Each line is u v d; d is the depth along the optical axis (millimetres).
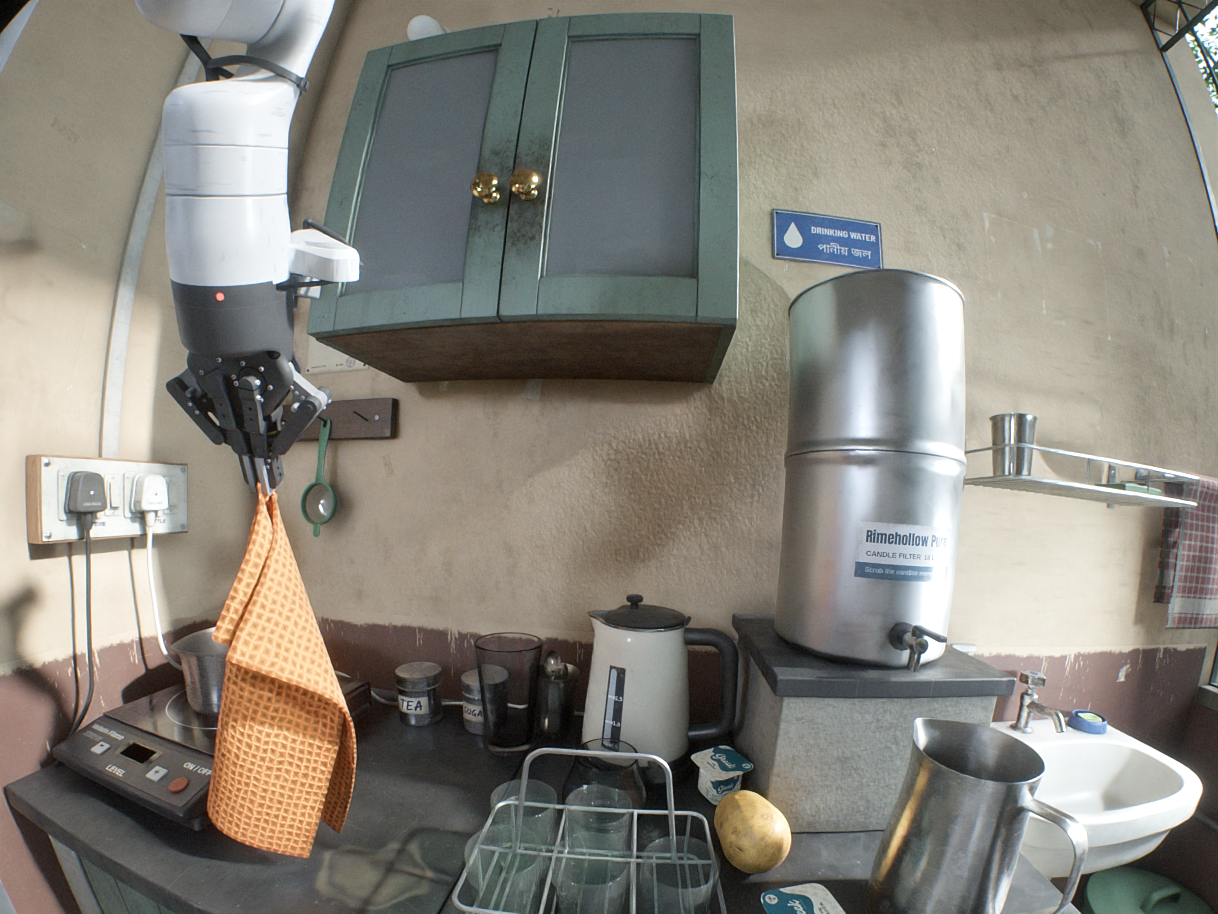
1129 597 670
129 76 314
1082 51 537
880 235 646
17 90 187
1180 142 535
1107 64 532
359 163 454
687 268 454
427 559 757
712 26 406
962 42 575
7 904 266
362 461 748
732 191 433
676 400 703
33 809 284
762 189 655
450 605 762
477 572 752
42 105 225
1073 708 700
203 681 466
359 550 765
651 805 514
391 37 656
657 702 550
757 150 647
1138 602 669
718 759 536
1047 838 422
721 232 439
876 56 601
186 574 616
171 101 123
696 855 427
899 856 302
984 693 416
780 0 599
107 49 264
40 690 364
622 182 447
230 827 300
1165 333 608
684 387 700
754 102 635
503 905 346
